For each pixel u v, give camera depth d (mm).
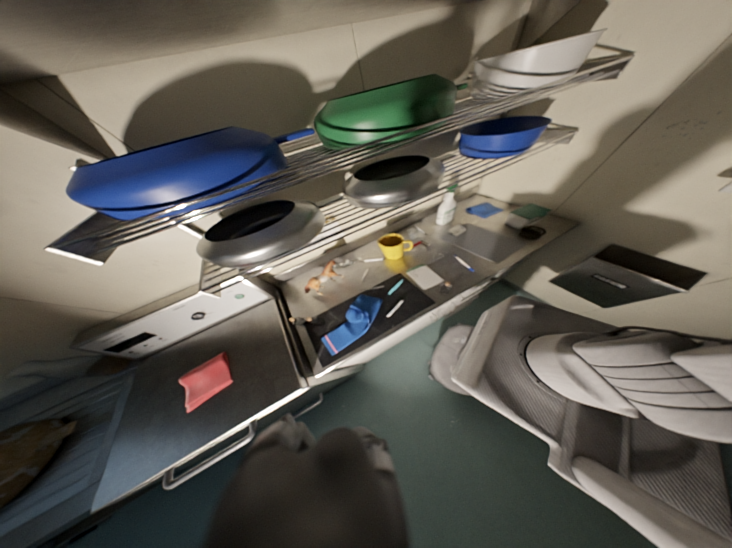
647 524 187
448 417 1023
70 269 473
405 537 80
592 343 254
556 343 318
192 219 282
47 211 381
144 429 522
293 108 442
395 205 515
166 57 314
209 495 976
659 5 427
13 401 681
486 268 744
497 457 890
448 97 343
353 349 607
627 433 290
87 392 683
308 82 420
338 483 82
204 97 365
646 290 692
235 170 275
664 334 214
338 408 1143
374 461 120
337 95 463
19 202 355
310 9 278
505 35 544
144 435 512
